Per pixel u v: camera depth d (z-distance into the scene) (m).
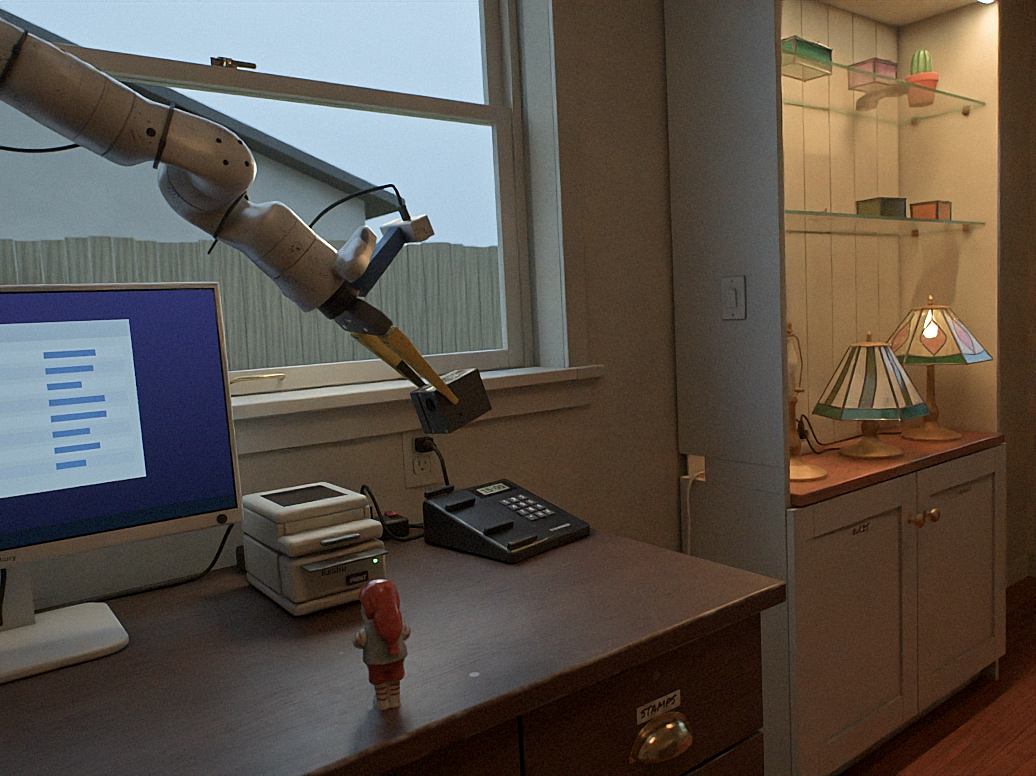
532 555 1.187
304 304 0.871
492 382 1.478
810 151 2.074
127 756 0.684
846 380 1.935
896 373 1.913
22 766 0.677
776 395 1.606
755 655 1.038
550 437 1.619
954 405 2.281
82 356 0.939
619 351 1.726
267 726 0.724
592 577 1.083
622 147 1.706
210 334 1.028
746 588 1.012
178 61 1.262
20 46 0.677
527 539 1.179
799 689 1.640
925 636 1.960
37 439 0.910
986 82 2.134
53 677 0.851
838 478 1.736
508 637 0.896
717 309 1.704
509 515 1.268
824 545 1.688
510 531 1.215
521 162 1.672
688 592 1.008
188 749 0.691
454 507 1.253
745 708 1.029
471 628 0.927
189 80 1.273
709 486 1.769
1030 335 3.006
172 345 1.000
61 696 0.805
